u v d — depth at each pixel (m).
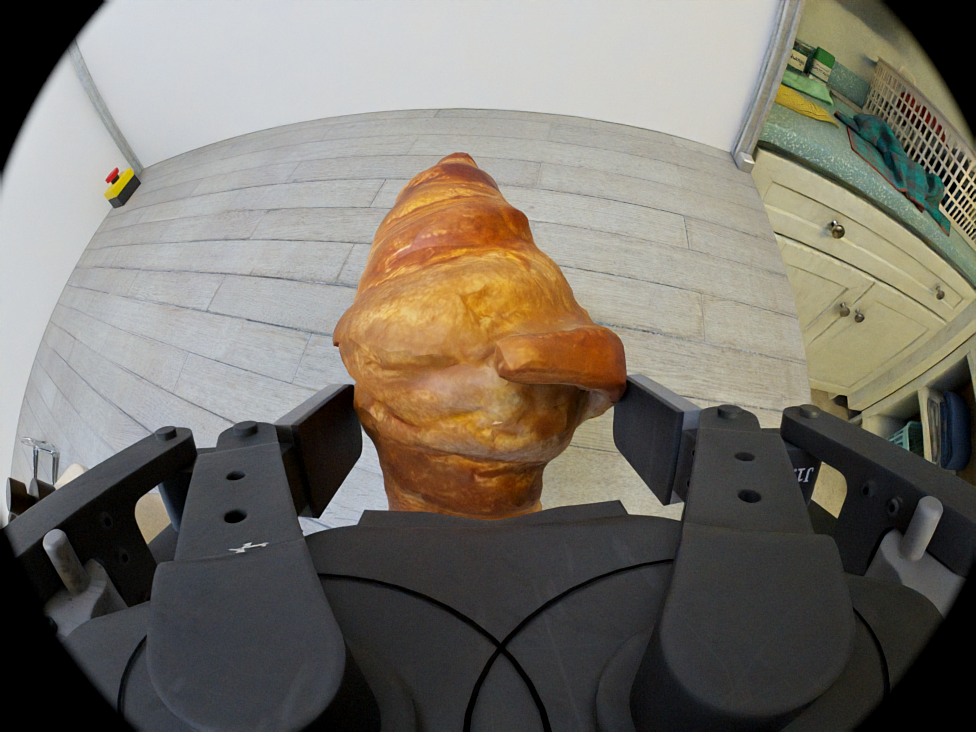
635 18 0.249
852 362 0.754
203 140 0.462
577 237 0.294
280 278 0.295
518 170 0.337
